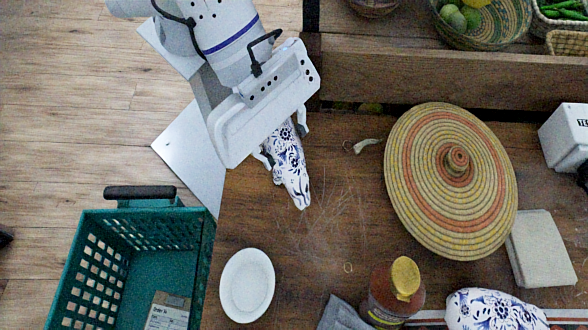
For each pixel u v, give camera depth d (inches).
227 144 23.00
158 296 49.32
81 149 61.81
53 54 71.16
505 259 25.50
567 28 35.08
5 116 64.40
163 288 49.94
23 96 66.44
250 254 24.33
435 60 27.94
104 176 59.66
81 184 58.91
